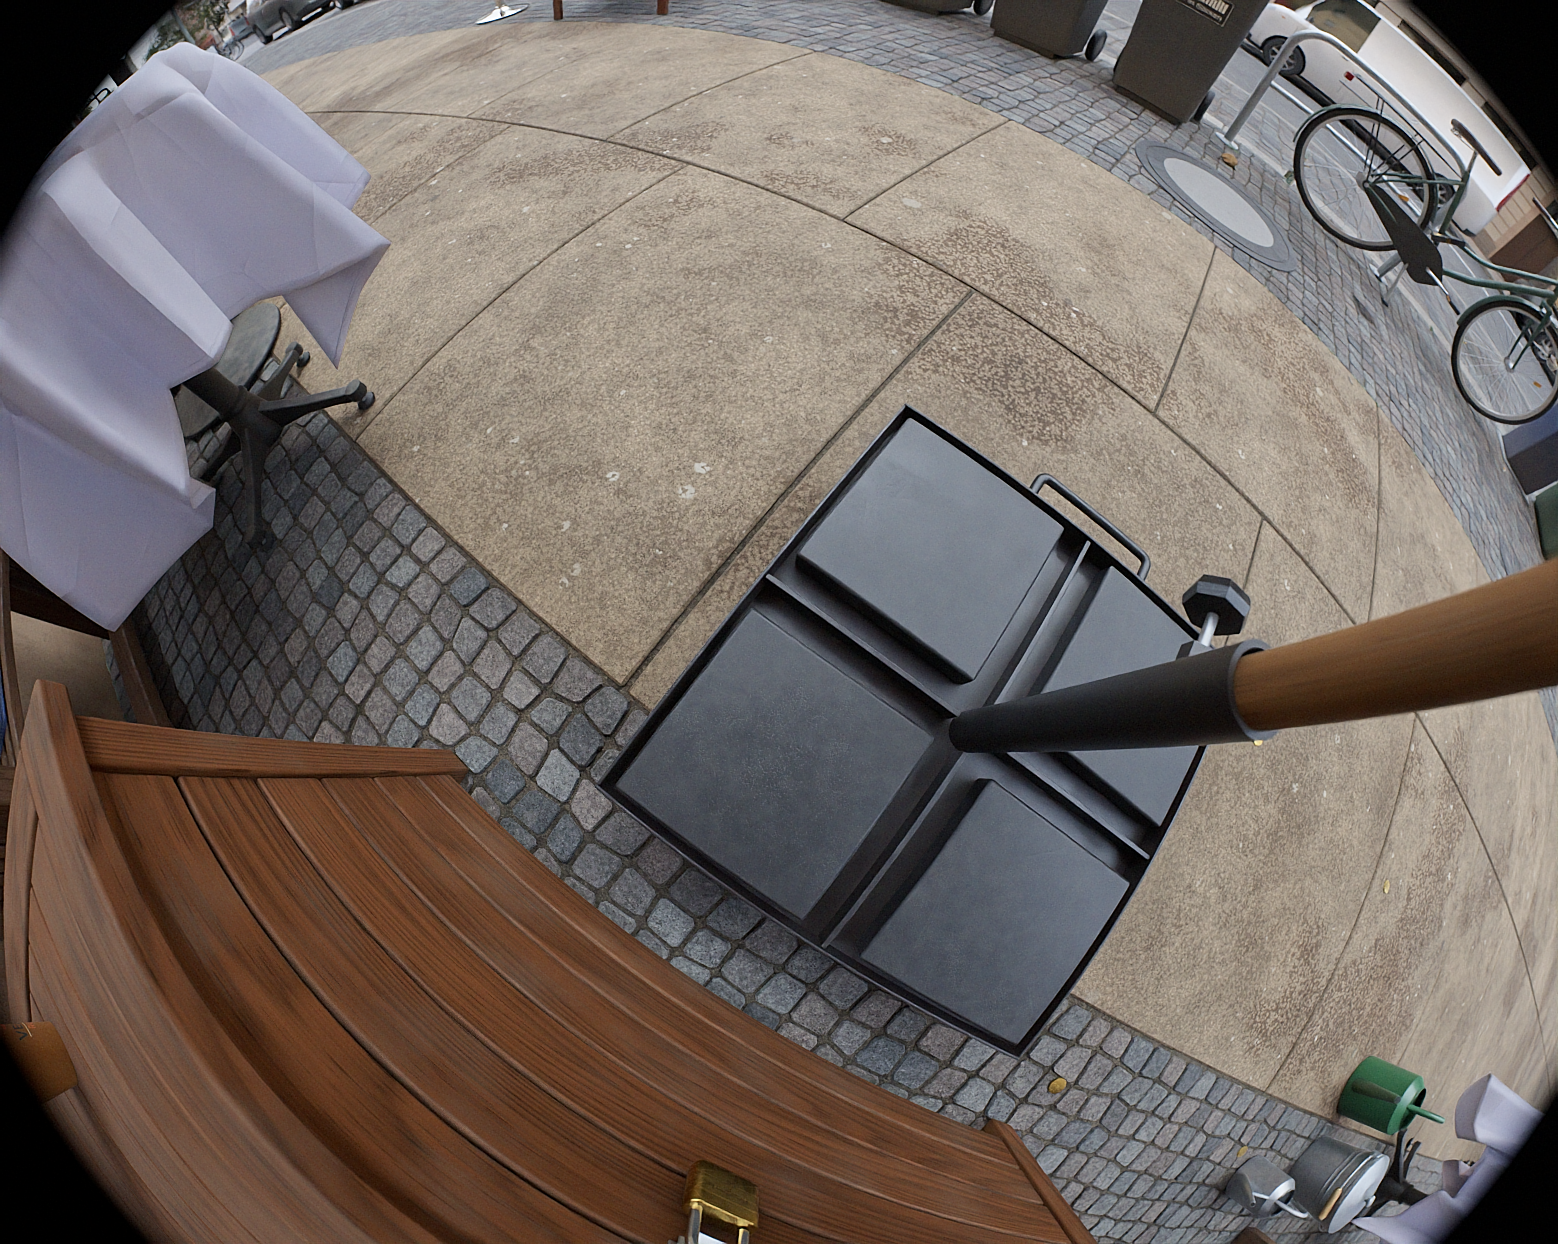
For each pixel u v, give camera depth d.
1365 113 0.606
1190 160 1.149
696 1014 0.486
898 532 0.573
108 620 0.342
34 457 0.181
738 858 0.497
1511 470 1.066
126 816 0.143
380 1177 0.115
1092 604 0.570
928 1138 0.448
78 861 0.091
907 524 0.576
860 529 0.572
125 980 0.083
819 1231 0.238
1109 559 0.593
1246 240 1.040
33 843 0.086
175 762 0.205
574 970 0.419
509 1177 0.167
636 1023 0.401
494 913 0.410
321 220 0.377
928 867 0.505
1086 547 0.590
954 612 0.558
